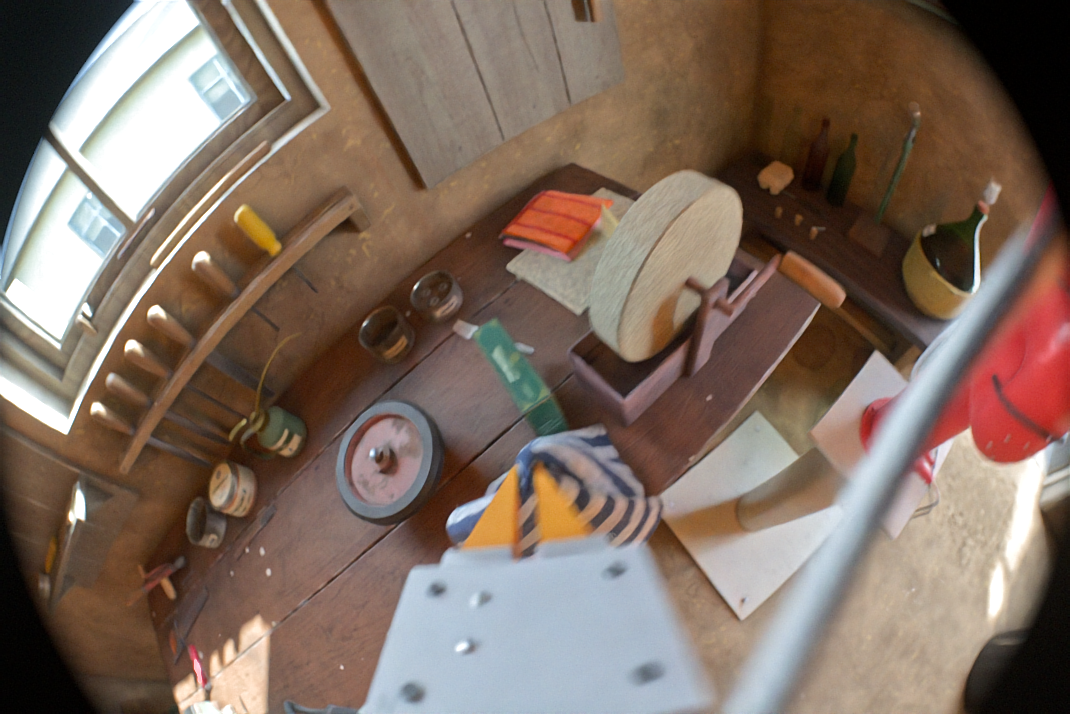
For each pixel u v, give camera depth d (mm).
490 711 74
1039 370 98
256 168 415
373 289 713
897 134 676
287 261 486
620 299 331
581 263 623
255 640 452
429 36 420
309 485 565
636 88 751
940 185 643
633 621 99
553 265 636
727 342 502
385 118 499
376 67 413
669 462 452
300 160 456
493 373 572
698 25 680
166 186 380
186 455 549
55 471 313
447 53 459
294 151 440
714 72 843
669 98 832
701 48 748
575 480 310
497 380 565
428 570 133
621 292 327
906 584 792
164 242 414
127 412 442
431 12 390
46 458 289
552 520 178
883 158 786
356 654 420
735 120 1069
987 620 539
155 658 785
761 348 484
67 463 341
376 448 450
